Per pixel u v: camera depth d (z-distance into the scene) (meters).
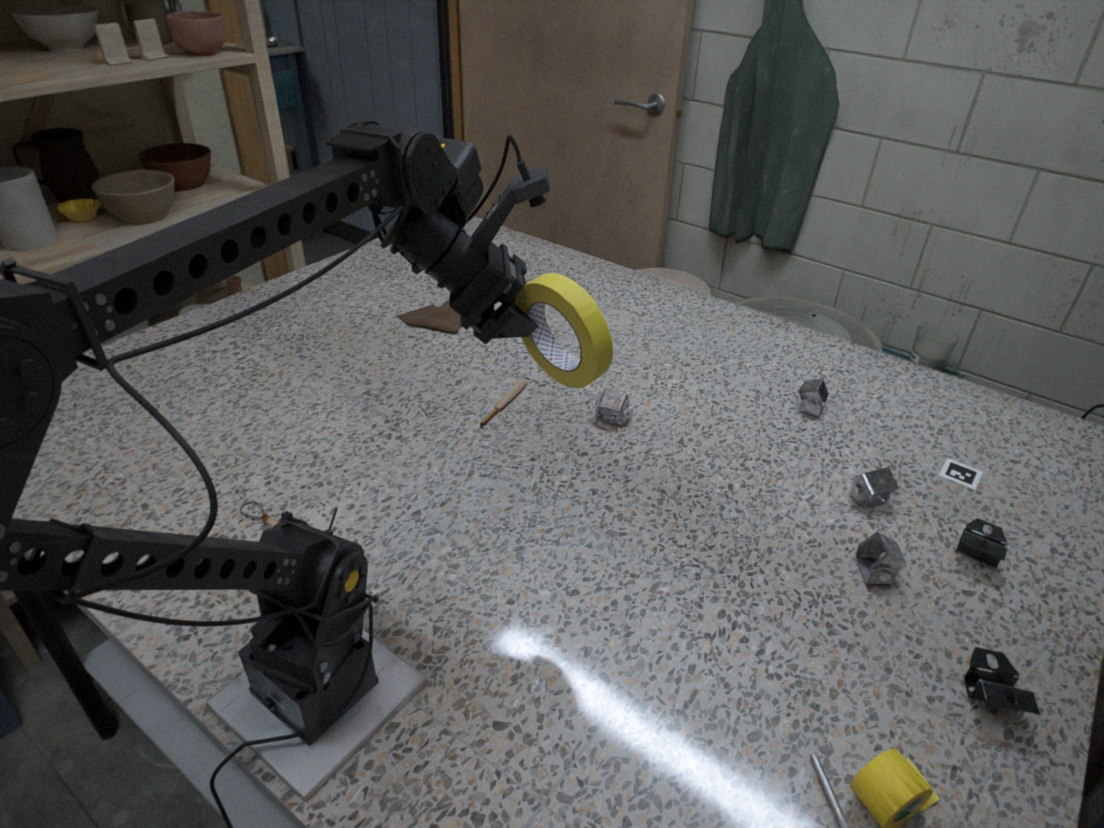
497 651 0.816
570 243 2.735
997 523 1.015
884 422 1.201
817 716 0.766
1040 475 1.104
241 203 0.508
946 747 0.743
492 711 0.757
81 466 1.040
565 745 0.730
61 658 1.417
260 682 0.716
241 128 2.078
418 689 0.769
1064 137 1.798
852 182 2.148
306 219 0.569
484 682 0.784
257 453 1.077
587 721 0.752
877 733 0.753
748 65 2.127
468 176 0.728
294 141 3.564
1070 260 1.908
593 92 2.392
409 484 1.035
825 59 2.025
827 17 1.995
